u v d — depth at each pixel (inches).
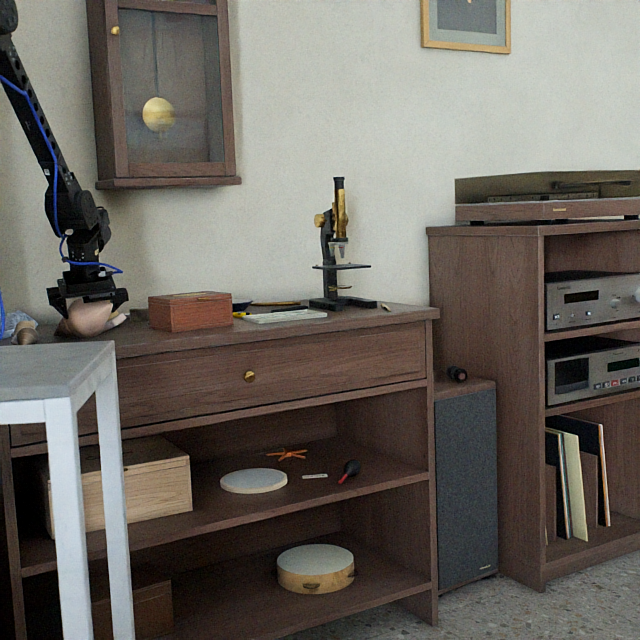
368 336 76.63
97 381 50.00
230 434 89.13
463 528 90.16
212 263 87.31
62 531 42.73
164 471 72.11
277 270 91.22
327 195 93.55
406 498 85.44
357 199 95.59
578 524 95.91
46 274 78.92
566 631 81.93
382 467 83.72
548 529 96.17
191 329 71.13
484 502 91.67
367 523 92.23
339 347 75.15
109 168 77.28
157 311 71.78
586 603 87.44
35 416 41.97
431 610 83.65
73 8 78.04
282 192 90.69
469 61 101.95
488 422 91.01
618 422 102.22
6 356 51.46
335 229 82.36
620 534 96.96
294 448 91.66
